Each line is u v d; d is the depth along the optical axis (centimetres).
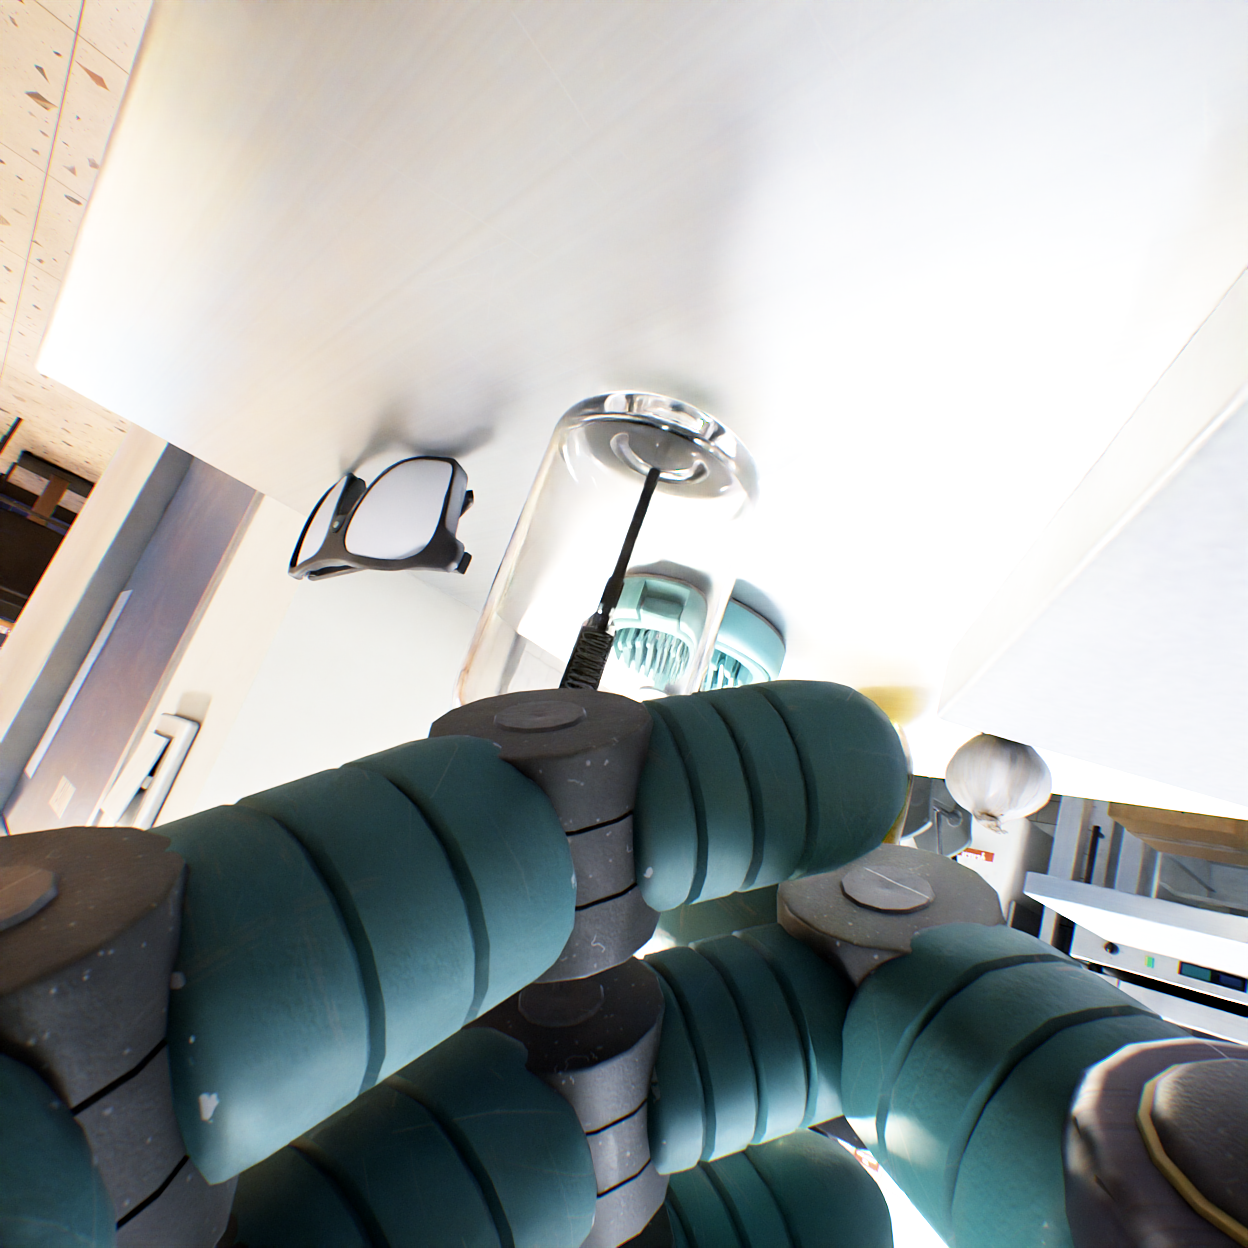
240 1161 6.2
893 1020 10.0
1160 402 17.0
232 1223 7.4
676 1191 11.9
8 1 154.9
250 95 18.6
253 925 6.2
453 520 31.8
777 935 11.7
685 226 17.9
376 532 33.1
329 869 6.8
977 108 13.5
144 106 20.1
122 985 5.3
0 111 186.2
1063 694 27.3
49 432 415.3
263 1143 6.2
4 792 126.6
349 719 50.4
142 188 23.2
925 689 40.5
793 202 16.4
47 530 422.5
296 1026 6.2
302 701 48.7
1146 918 132.7
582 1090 9.3
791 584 34.0
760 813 9.4
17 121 187.5
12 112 185.1
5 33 162.9
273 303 26.7
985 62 12.8
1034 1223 7.8
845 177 15.5
